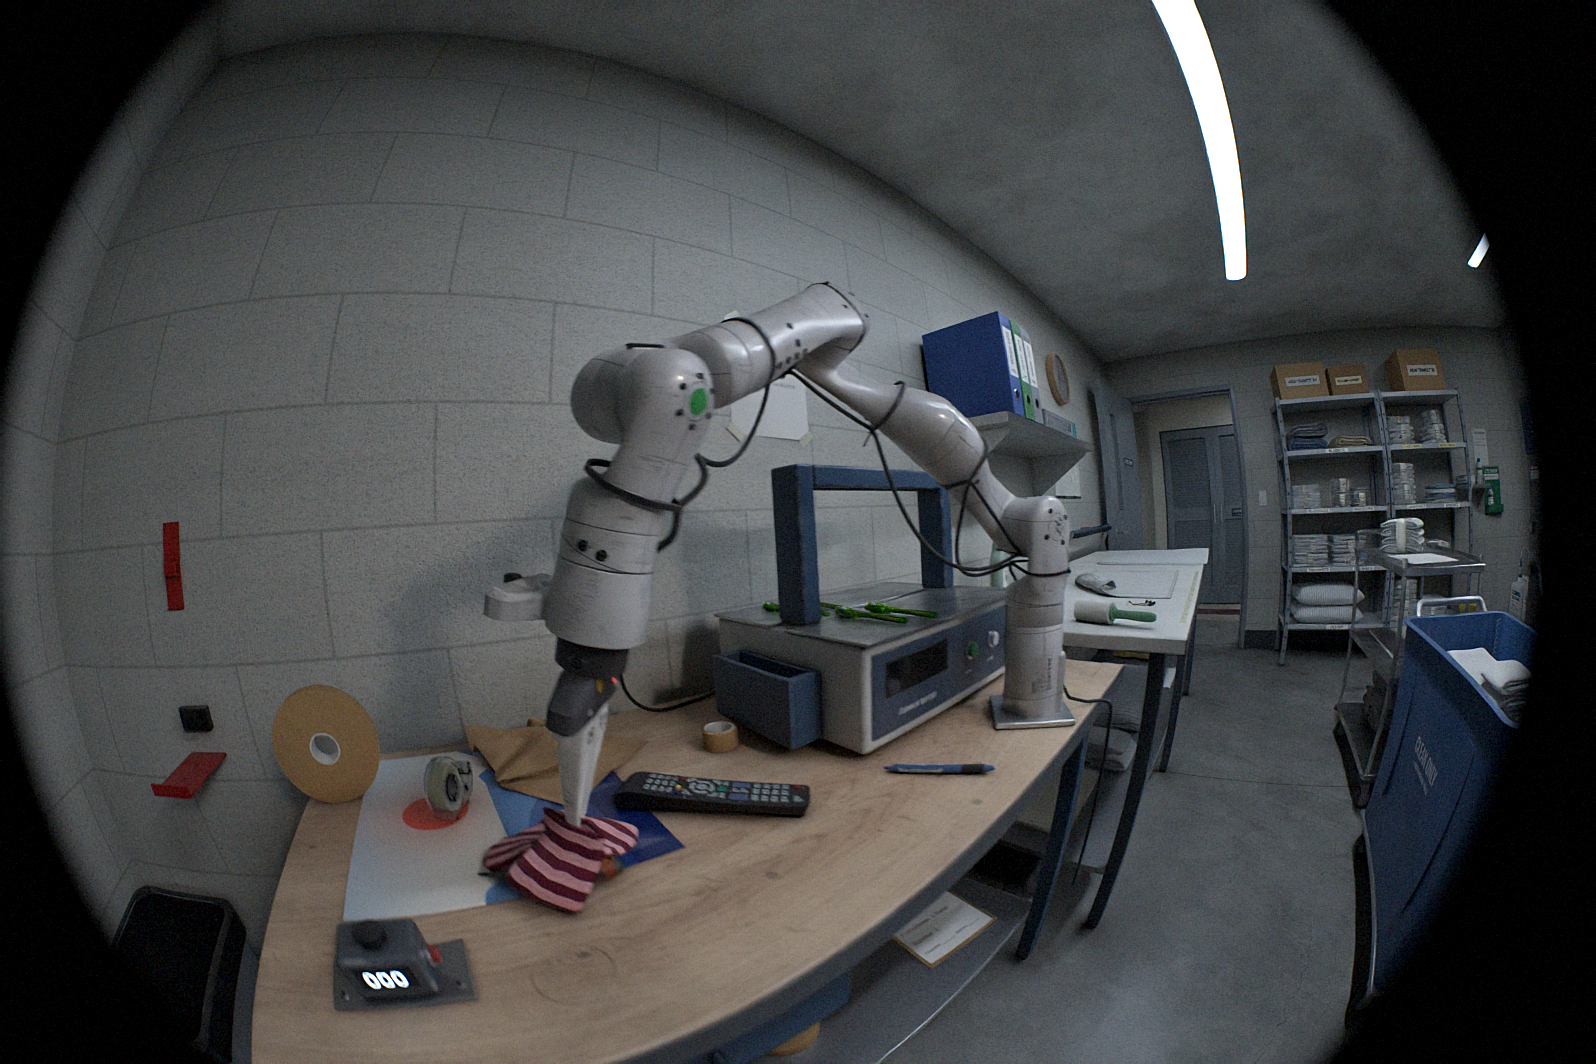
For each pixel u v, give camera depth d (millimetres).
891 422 566
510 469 727
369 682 563
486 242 675
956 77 858
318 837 294
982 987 727
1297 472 2015
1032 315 2189
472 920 260
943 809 440
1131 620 927
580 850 319
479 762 561
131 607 256
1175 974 491
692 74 886
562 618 295
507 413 722
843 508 1194
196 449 365
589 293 806
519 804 466
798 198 1148
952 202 1519
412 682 609
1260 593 2322
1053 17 529
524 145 691
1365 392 1241
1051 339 2359
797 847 405
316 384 511
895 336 1367
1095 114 851
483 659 687
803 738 605
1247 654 2285
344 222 495
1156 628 823
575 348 794
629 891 336
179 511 344
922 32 706
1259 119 480
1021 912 802
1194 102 569
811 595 703
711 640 956
